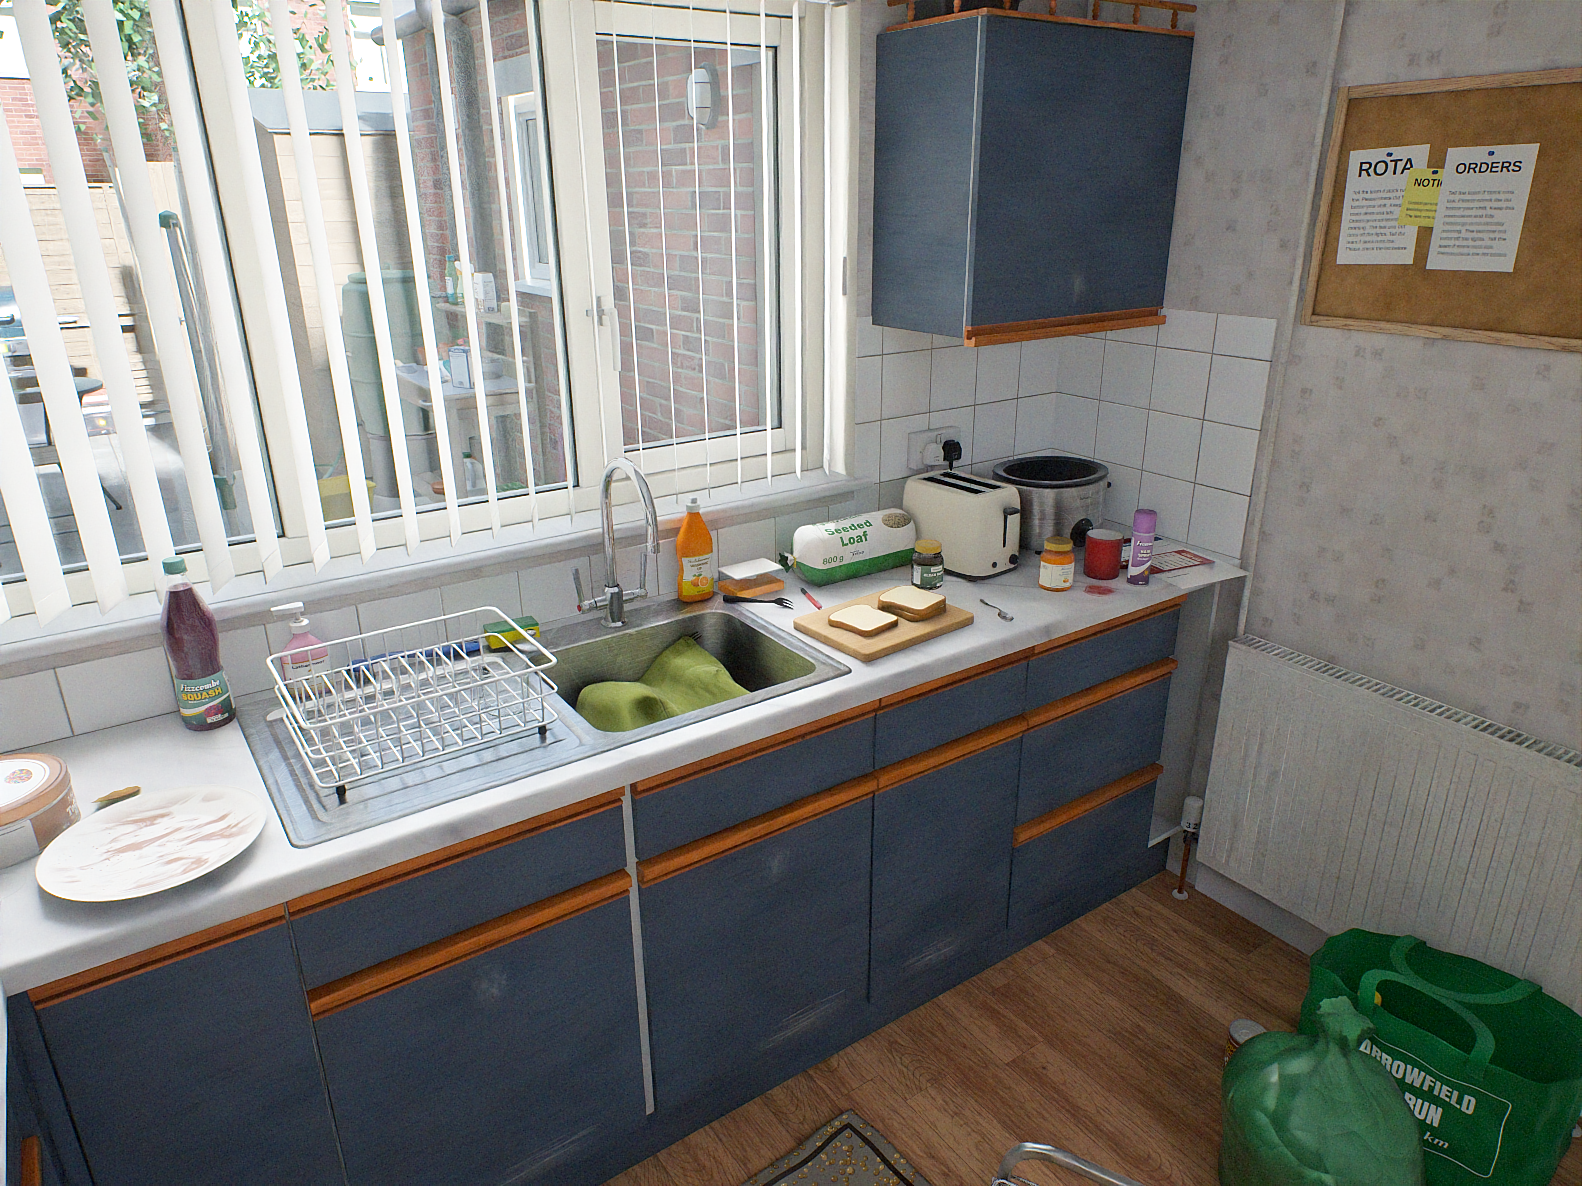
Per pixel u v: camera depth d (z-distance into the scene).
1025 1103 2.112
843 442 2.485
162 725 1.723
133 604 1.752
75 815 1.451
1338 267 2.106
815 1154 1.983
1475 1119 1.828
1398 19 1.936
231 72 1.575
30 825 1.373
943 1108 2.102
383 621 1.926
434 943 1.539
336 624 1.879
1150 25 2.344
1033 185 2.104
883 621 2.024
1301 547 2.315
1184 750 2.665
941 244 2.134
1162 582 2.303
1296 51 2.097
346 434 1.813
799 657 1.967
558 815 1.569
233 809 1.464
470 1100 1.648
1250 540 2.414
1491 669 2.044
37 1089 1.267
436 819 1.458
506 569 2.042
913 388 2.495
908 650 1.977
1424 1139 1.891
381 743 1.669
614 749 1.636
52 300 1.569
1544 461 1.895
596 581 2.157
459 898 1.528
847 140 2.243
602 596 2.071
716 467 2.393
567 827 1.600
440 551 1.996
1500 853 2.008
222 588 1.819
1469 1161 1.853
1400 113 1.954
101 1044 1.296
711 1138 2.040
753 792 1.801
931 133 2.091
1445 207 1.924
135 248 1.545
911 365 2.470
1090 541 2.302
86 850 1.381
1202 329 2.392
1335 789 2.259
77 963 1.228
